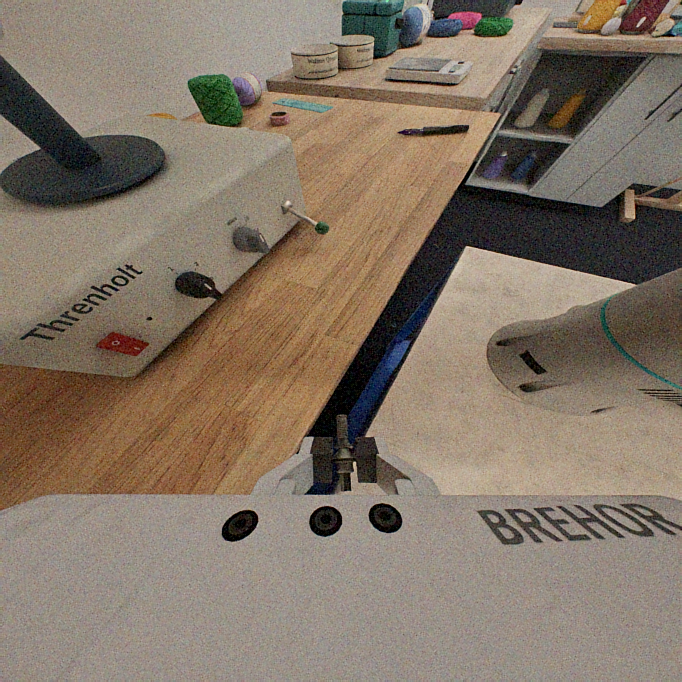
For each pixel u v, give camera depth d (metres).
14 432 0.179
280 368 0.198
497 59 0.614
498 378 0.264
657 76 0.937
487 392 0.259
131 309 0.156
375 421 0.248
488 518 0.053
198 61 0.464
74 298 0.126
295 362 0.200
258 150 0.188
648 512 0.054
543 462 0.223
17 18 0.289
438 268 1.337
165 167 0.179
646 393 0.164
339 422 0.111
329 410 0.961
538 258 1.348
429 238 1.468
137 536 0.050
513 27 0.790
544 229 1.471
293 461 0.088
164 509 0.058
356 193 0.325
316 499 0.061
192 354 0.207
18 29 0.293
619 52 0.927
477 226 1.509
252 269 0.258
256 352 0.206
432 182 0.332
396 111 0.465
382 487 0.090
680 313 0.130
